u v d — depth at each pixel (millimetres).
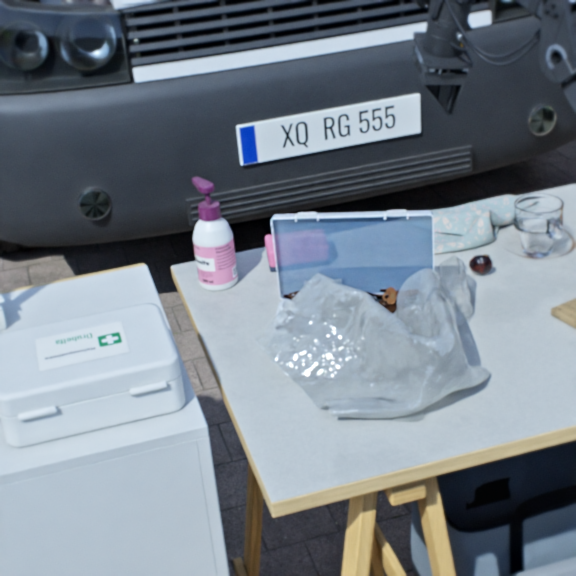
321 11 2740
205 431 1250
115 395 1240
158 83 2687
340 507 2312
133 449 1233
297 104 2772
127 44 3326
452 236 1678
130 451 1233
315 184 2886
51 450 1230
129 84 2684
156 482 1263
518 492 2064
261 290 1576
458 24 1519
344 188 2916
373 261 1460
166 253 3514
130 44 2662
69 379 1223
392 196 3771
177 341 3000
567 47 1342
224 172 2805
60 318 1510
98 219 2795
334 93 2789
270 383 1352
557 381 1303
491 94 2940
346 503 2322
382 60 2799
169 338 1288
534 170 3871
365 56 2789
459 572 1792
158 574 1327
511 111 2993
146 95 2682
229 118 2740
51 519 1244
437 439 1220
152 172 2763
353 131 2840
